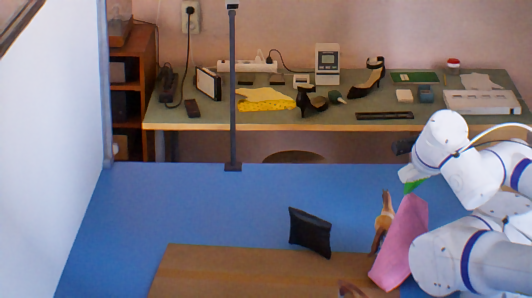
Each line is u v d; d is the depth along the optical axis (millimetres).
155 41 5011
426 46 5038
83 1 3298
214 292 2874
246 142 5147
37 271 2660
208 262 3033
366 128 4363
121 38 4540
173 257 3056
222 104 4557
